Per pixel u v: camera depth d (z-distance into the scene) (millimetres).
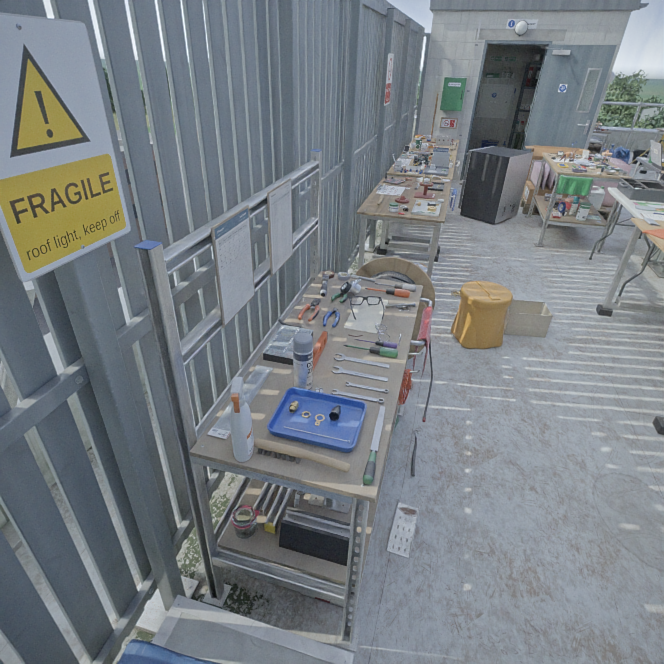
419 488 2135
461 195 5810
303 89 2199
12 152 721
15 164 729
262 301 2133
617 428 2530
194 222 1441
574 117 6694
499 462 2288
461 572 1791
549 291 4031
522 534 1944
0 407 878
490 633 1605
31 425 920
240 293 1380
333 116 2783
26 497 976
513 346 3230
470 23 6584
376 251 4756
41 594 1679
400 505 2046
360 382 1519
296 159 2007
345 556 1483
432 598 1702
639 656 1560
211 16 1348
